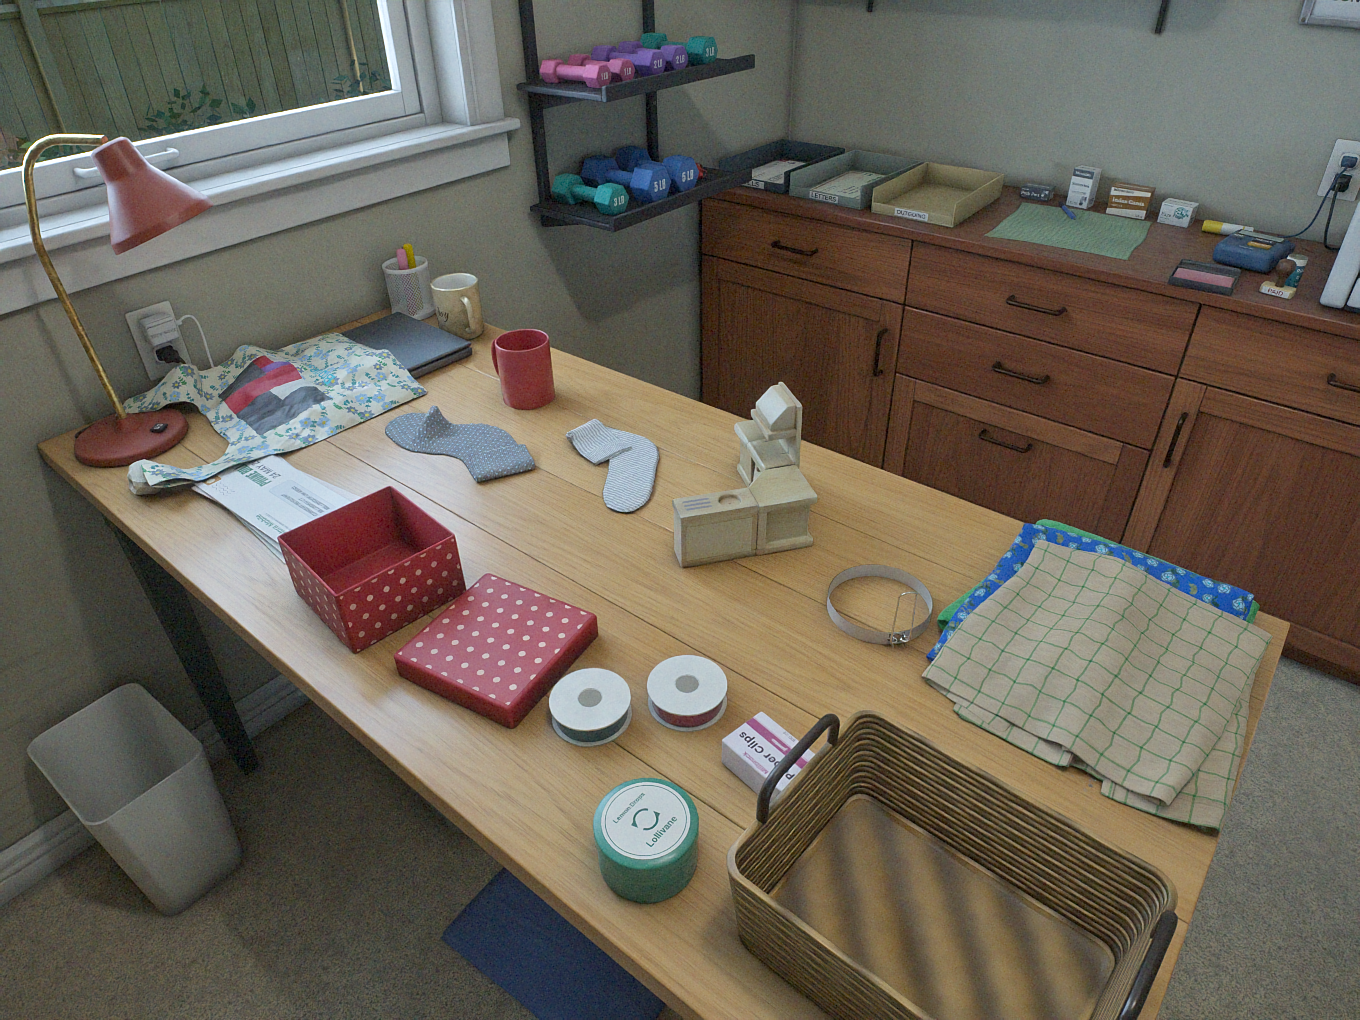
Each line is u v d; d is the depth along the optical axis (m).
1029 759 0.764
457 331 1.506
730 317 2.370
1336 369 1.504
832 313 2.151
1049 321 1.803
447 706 0.830
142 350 1.332
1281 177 1.792
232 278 1.407
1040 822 0.614
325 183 1.459
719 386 2.517
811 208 2.029
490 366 1.435
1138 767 0.731
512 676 0.822
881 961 0.614
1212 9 1.734
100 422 1.274
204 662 1.507
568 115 1.836
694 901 0.662
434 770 0.768
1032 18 1.957
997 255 1.795
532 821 0.724
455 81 1.617
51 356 1.239
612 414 1.293
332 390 1.314
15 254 1.131
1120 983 0.541
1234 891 1.429
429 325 1.518
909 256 1.941
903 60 2.190
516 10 1.642
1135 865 0.573
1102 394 1.801
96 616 1.426
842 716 0.810
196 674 1.503
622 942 0.637
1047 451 1.949
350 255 1.559
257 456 1.186
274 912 1.439
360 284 1.596
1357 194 1.720
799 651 0.881
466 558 1.017
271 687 1.754
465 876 1.491
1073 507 1.971
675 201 1.803
